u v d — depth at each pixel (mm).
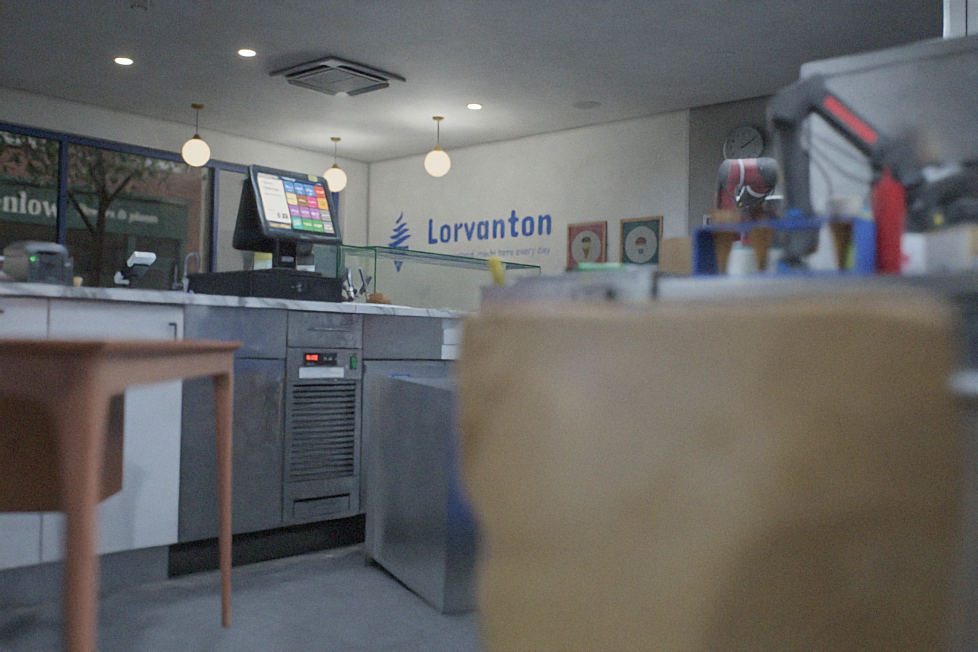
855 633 667
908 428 627
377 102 7272
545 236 8138
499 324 934
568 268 2217
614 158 7701
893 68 2149
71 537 1230
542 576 753
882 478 632
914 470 624
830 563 642
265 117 7821
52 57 6279
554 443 799
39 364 1234
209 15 5417
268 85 6855
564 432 797
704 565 665
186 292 3305
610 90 6811
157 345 1519
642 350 783
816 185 2256
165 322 3008
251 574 3159
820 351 672
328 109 7516
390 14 5343
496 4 5156
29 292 2674
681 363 750
